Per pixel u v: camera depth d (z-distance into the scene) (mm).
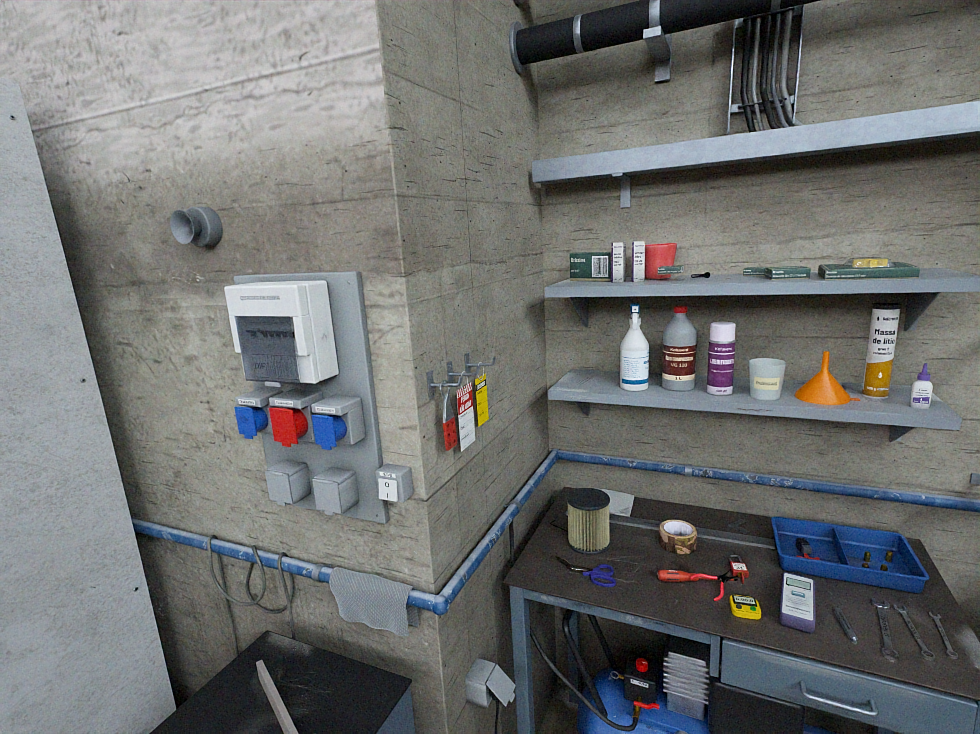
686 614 1268
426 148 1081
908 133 1215
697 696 1506
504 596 1605
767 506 1674
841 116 1362
